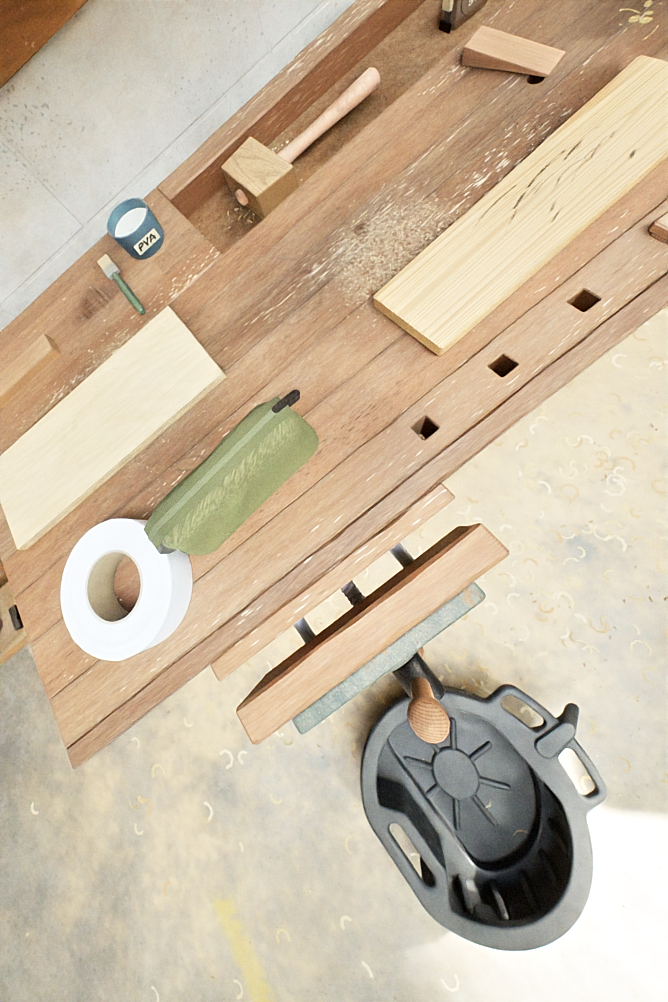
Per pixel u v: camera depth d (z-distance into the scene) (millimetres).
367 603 442
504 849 935
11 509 586
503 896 878
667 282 400
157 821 1205
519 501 1124
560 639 1010
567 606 1024
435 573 397
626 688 944
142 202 627
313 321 525
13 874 1305
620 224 431
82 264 720
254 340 548
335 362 498
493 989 880
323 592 427
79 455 572
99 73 566
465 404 432
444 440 429
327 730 1124
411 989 923
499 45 528
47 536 572
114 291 671
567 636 1005
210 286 602
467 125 530
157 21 561
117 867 1206
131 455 551
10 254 676
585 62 499
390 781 1009
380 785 989
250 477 380
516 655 1030
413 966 933
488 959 896
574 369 406
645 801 883
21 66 500
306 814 1085
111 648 432
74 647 507
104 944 1160
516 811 946
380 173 556
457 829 967
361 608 440
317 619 1214
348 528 436
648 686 933
